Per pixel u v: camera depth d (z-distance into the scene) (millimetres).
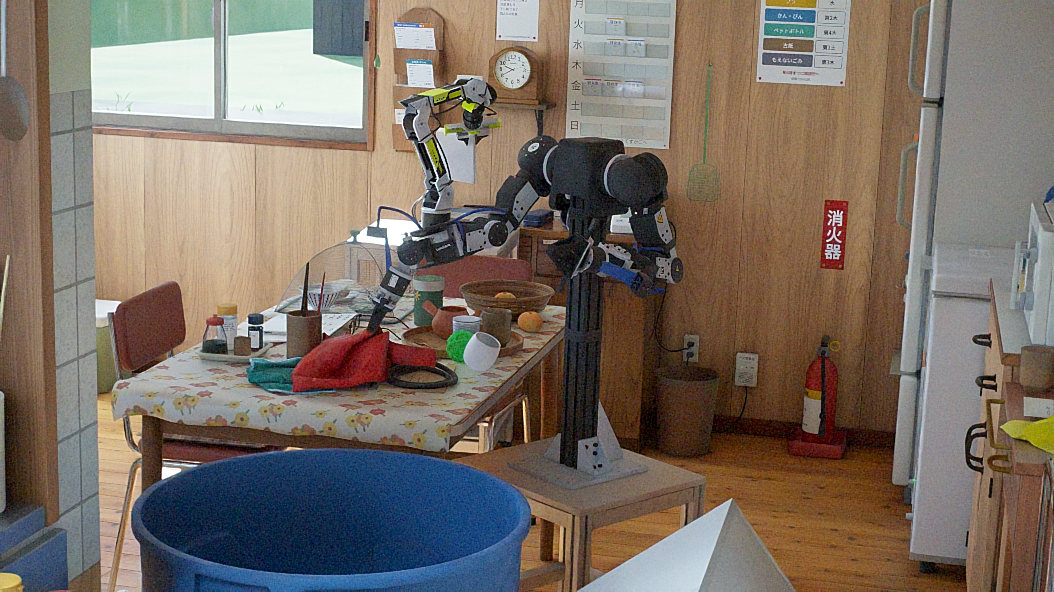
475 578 2417
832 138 5621
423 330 4128
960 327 4402
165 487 2677
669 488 3745
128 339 3933
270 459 2851
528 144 3814
